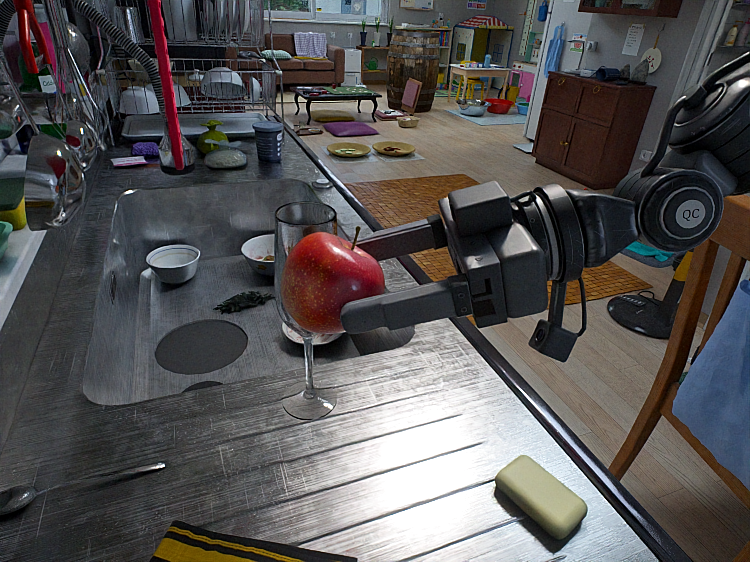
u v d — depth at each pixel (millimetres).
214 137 1258
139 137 1317
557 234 309
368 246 381
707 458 1088
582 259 310
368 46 7529
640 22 3562
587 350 1999
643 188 314
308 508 406
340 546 379
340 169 3933
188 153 767
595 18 3929
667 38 3386
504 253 290
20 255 539
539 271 288
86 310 634
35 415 477
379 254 384
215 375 813
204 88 1465
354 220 937
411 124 5358
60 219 406
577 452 465
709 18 3103
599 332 2117
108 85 1228
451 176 3910
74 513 391
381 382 544
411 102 5673
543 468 432
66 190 396
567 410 1693
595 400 1744
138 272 1059
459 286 293
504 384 552
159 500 405
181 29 1337
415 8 7548
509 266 285
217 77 1412
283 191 1141
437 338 621
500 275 289
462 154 4522
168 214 1070
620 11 3474
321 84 7658
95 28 1963
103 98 1227
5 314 469
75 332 593
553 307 352
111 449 447
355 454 456
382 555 375
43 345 569
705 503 1396
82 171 419
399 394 529
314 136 4814
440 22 7868
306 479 430
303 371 553
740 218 884
